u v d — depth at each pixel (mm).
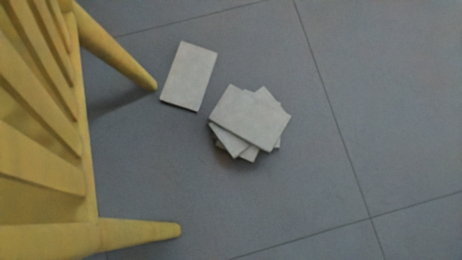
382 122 974
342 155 952
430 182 936
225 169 943
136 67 846
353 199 925
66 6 557
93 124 971
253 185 933
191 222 911
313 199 925
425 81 1001
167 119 975
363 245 899
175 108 982
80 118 530
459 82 1001
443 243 900
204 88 980
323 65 1012
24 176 257
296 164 946
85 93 992
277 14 1050
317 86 998
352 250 896
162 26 1042
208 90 994
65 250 314
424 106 984
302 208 920
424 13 1051
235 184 934
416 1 1060
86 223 458
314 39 1031
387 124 972
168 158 950
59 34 505
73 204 500
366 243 900
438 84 999
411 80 1002
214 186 933
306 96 991
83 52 1020
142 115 977
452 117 977
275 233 905
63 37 513
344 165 946
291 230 907
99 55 716
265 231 906
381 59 1017
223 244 899
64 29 517
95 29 653
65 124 419
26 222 494
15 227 231
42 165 298
